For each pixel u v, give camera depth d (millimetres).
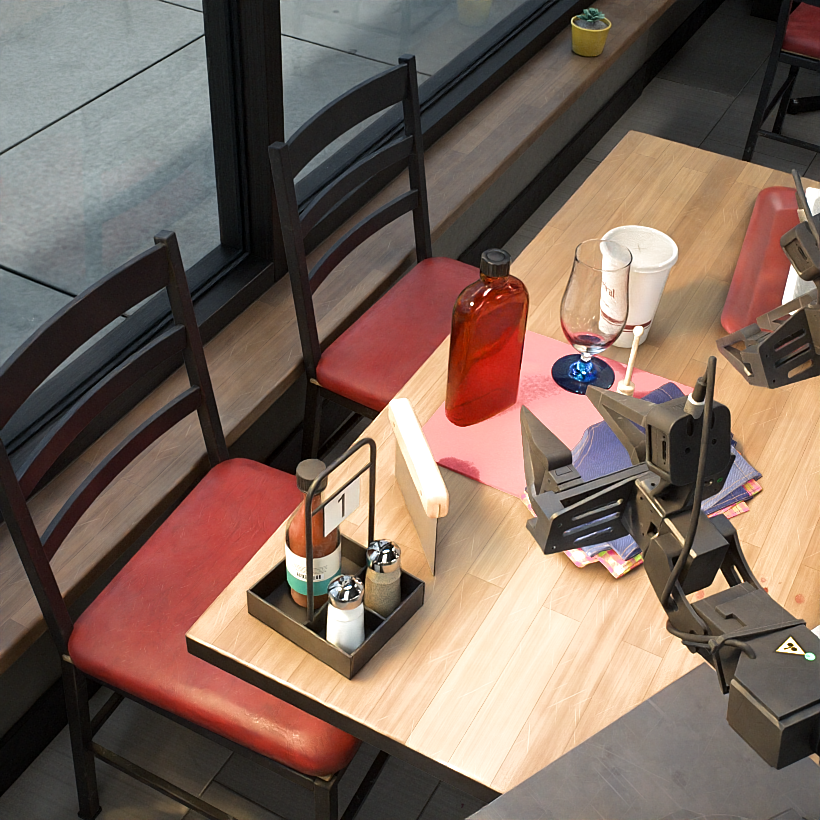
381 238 2200
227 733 1413
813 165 3406
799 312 1055
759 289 1606
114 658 1461
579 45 2813
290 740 1384
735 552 772
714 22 4149
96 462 1724
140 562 1578
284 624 1123
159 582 1546
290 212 1754
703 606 745
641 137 1924
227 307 1970
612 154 1878
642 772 1001
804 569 1230
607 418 886
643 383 1443
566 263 1640
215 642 1130
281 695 1112
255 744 1398
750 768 1008
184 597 1524
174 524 1631
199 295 1965
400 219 2252
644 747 1019
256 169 1953
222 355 1922
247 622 1150
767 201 1750
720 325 1545
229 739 1419
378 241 2192
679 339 1519
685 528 761
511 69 2735
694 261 1656
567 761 1006
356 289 2075
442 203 2302
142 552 1593
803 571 1228
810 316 1054
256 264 2048
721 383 1455
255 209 2006
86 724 1626
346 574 1087
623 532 832
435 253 2660
